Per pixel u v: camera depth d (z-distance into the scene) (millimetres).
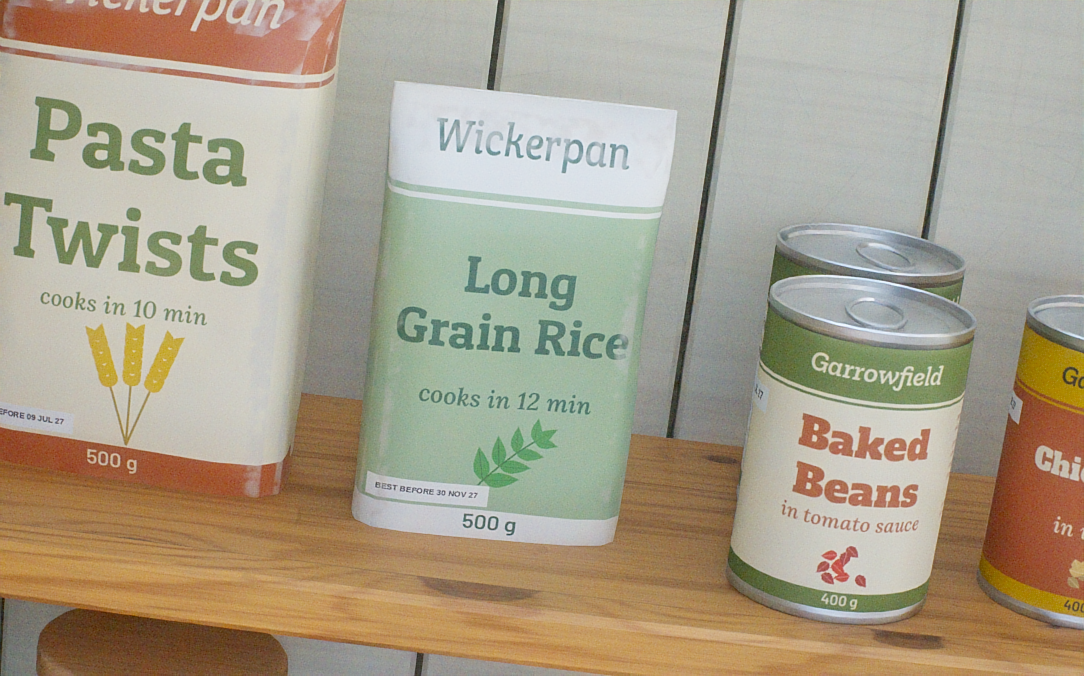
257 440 956
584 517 955
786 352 905
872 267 994
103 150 927
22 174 934
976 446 1104
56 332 948
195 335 946
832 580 911
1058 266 1081
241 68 919
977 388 1097
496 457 945
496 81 1064
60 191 933
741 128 1066
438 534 953
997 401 1098
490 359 931
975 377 1095
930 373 894
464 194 918
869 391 891
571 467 949
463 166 921
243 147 924
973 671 897
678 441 1099
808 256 983
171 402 953
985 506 1064
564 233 922
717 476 1060
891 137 1066
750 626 903
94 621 1031
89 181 931
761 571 924
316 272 1086
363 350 1096
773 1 1051
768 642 896
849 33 1054
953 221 1076
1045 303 966
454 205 917
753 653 895
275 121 923
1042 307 965
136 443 958
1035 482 935
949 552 1004
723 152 1069
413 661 1137
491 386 934
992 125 1064
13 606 1132
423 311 925
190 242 935
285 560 909
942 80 1059
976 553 1006
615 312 935
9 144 933
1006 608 950
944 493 928
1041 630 932
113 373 951
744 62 1058
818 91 1061
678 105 1064
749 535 928
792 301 927
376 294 944
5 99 929
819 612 915
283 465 973
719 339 1092
